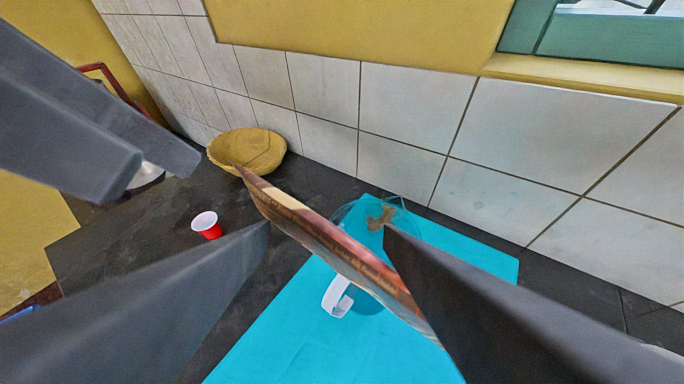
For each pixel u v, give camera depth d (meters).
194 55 0.704
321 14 0.396
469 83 0.321
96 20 0.966
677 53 0.267
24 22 0.823
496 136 0.342
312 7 0.398
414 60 0.354
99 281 0.415
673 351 0.301
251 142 0.728
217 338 0.339
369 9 0.347
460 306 0.051
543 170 0.332
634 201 0.291
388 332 0.335
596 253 0.358
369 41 0.376
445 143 0.397
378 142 0.484
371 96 0.427
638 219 0.300
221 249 0.067
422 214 0.500
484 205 0.426
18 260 1.045
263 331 0.343
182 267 0.051
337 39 0.407
